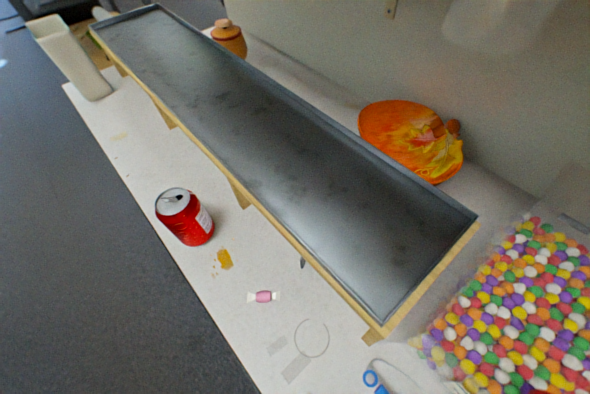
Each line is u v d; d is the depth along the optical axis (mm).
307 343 392
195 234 448
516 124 474
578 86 385
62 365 1129
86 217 1545
